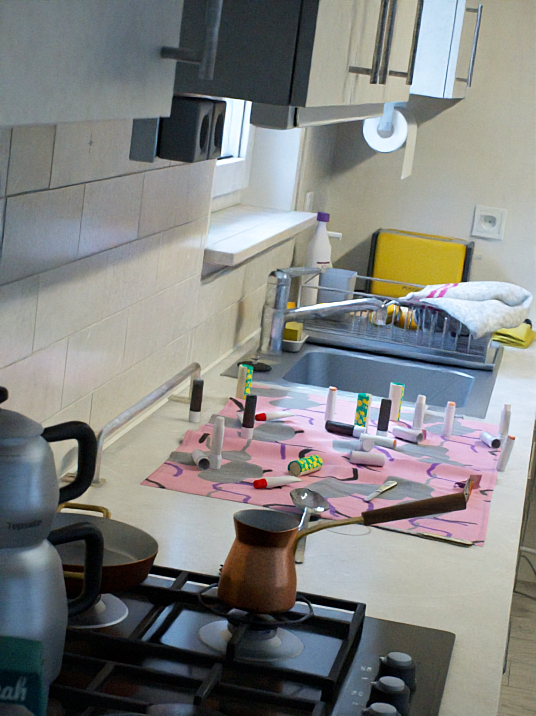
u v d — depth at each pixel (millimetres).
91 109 980
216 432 2390
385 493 2391
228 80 1770
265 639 1685
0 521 1356
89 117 979
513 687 4209
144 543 1773
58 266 2080
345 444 2629
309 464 2426
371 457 2535
